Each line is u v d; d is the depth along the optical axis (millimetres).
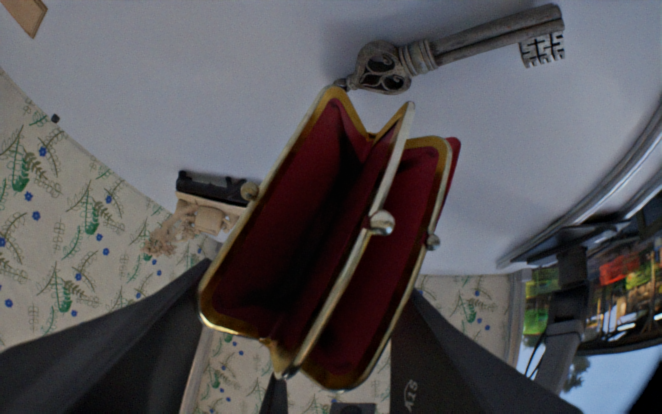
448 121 173
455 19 110
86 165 431
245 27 151
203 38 164
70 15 155
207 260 80
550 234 259
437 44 115
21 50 201
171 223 345
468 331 516
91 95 256
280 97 199
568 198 198
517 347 394
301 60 165
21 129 296
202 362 673
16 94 280
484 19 102
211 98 219
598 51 71
